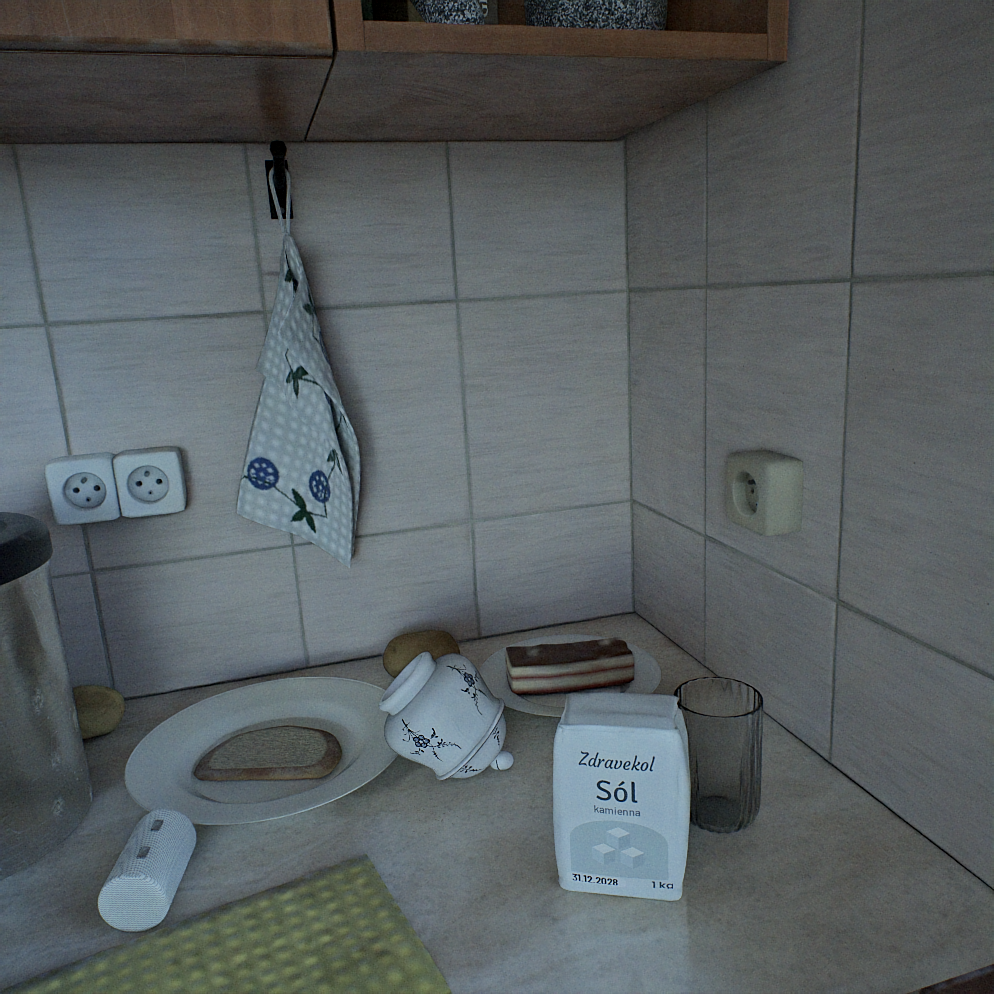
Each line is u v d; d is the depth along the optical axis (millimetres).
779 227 683
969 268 510
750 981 492
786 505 692
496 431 953
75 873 622
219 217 823
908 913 537
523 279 924
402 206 871
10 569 599
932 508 561
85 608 865
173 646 899
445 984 496
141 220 803
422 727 666
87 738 814
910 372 565
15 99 612
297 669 953
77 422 825
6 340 792
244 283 842
